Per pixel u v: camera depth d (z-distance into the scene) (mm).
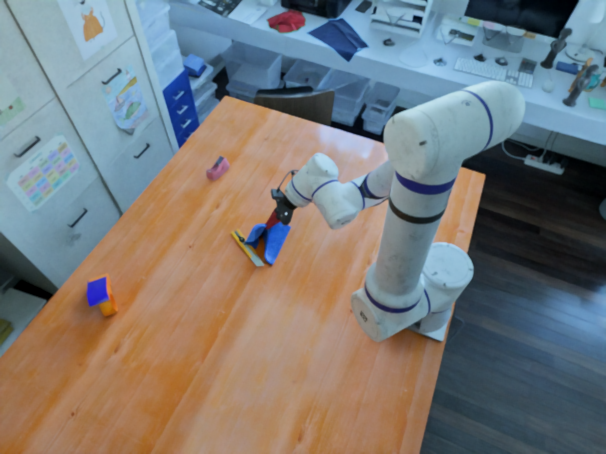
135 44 1889
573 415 2001
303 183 1304
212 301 1444
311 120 2359
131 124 2051
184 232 1607
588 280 2429
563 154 3026
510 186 2837
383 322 1123
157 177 1765
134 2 1787
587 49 2417
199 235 1600
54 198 1774
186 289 1468
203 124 1962
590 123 2111
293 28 2476
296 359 1335
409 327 1385
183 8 2621
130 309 1420
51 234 1829
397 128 711
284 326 1398
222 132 1933
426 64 2327
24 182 1610
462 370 2113
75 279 1481
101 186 2012
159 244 1573
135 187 2258
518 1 2264
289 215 1390
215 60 3411
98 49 1710
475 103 705
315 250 1573
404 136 702
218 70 3488
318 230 1626
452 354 2159
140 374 1297
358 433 1215
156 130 2251
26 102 1502
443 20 2562
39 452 1169
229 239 1593
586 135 2166
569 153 3002
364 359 1340
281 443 1195
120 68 1857
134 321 1396
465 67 2305
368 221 1657
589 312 2313
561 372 2118
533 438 1939
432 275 1181
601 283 2420
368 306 1133
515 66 2335
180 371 1305
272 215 1458
